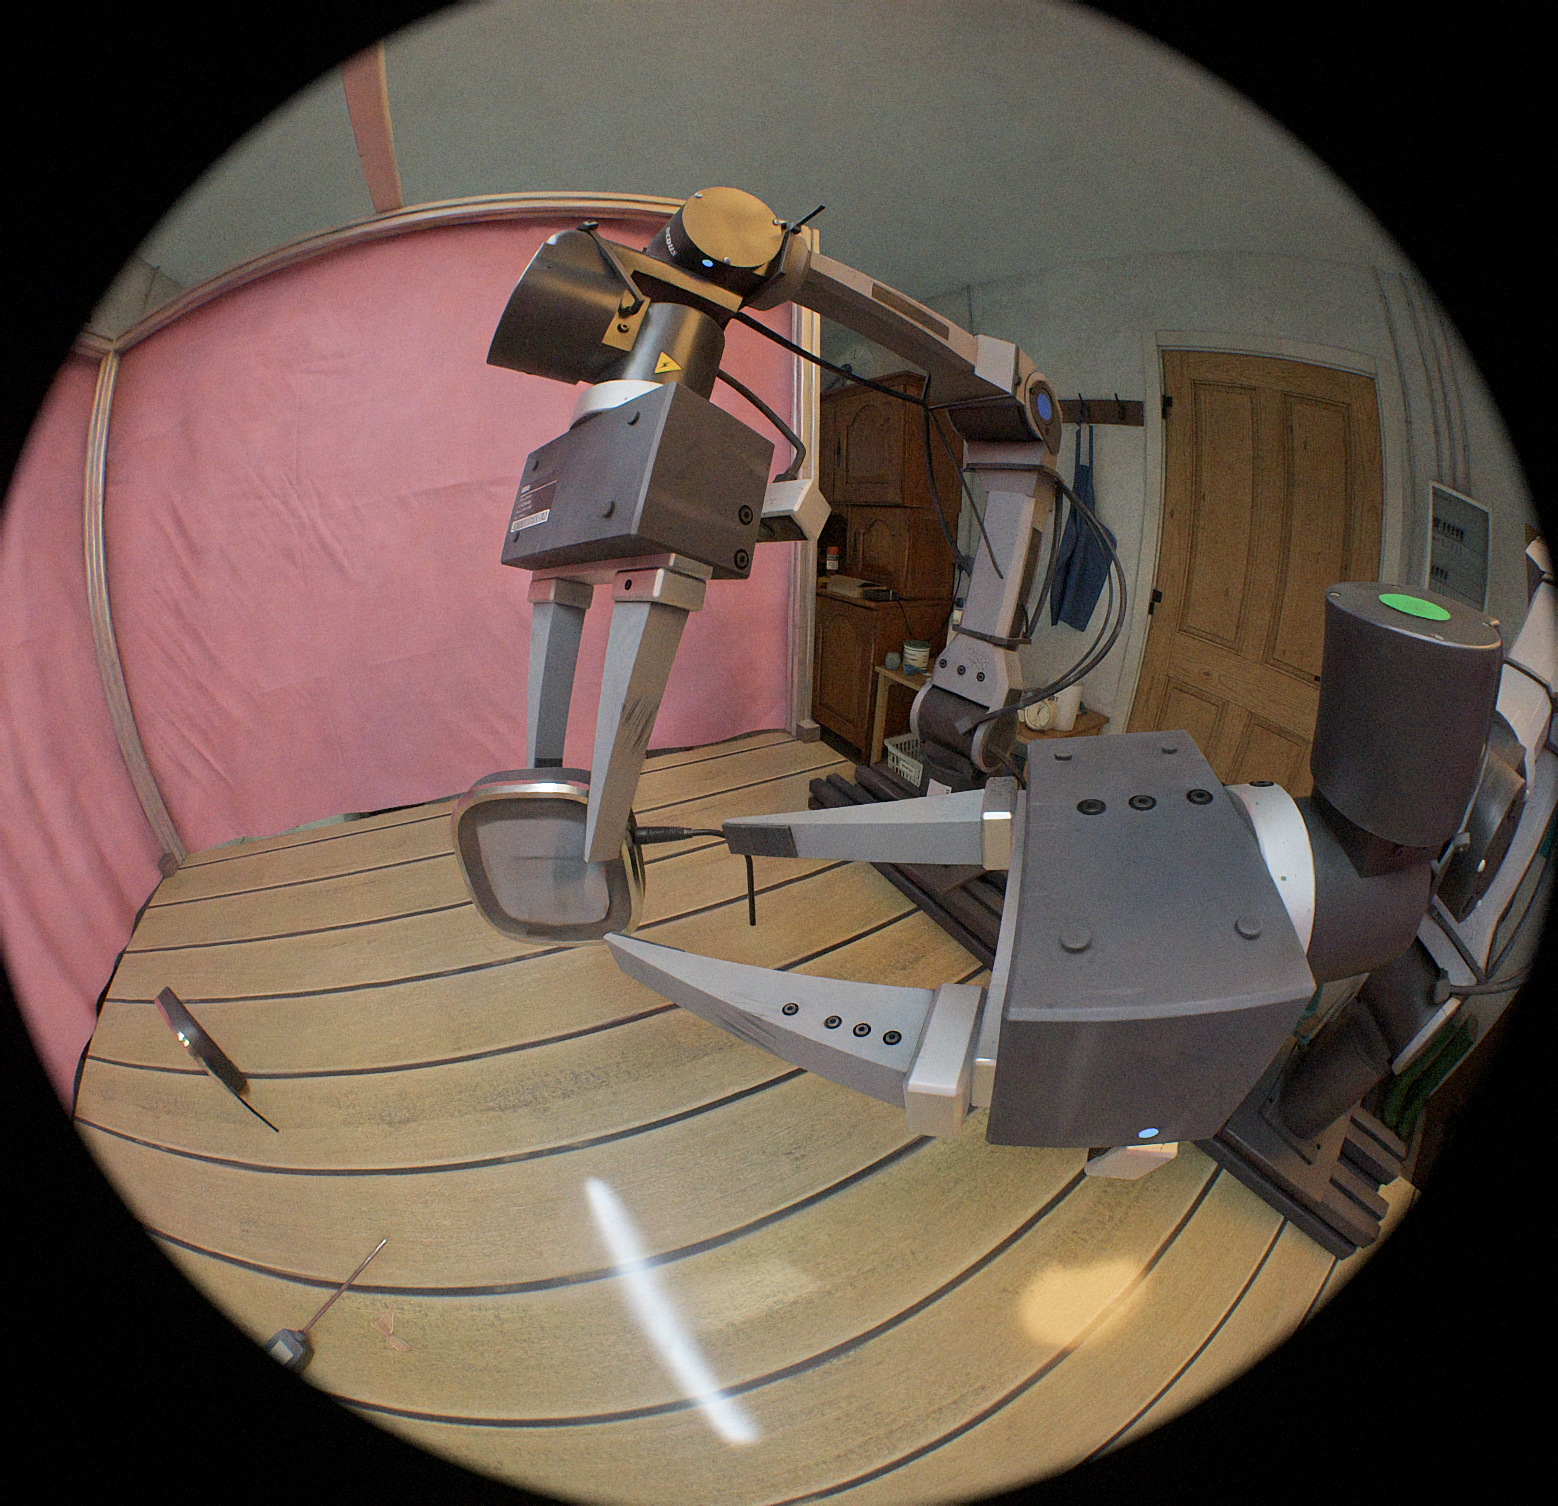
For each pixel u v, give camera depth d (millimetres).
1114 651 1596
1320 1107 101
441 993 329
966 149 610
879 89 416
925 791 457
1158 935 69
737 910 459
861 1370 94
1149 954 66
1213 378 874
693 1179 221
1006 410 303
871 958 402
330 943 343
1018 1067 71
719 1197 211
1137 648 1489
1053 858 102
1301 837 67
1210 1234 101
